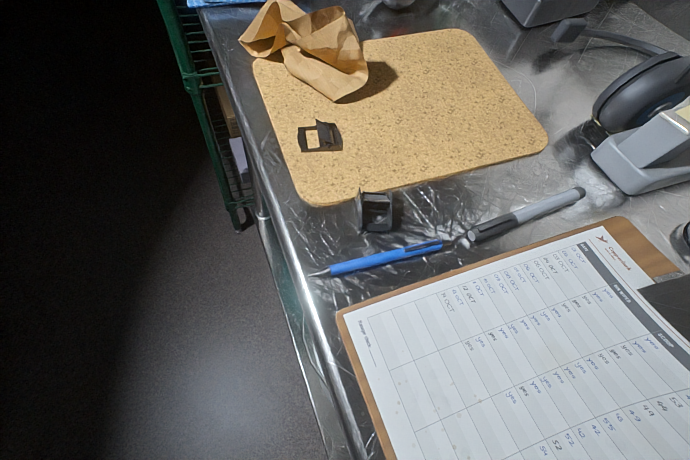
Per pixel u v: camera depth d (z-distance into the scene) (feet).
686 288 1.138
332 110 1.395
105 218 4.305
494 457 0.903
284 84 1.431
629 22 1.856
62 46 5.453
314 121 1.358
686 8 1.794
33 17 5.603
